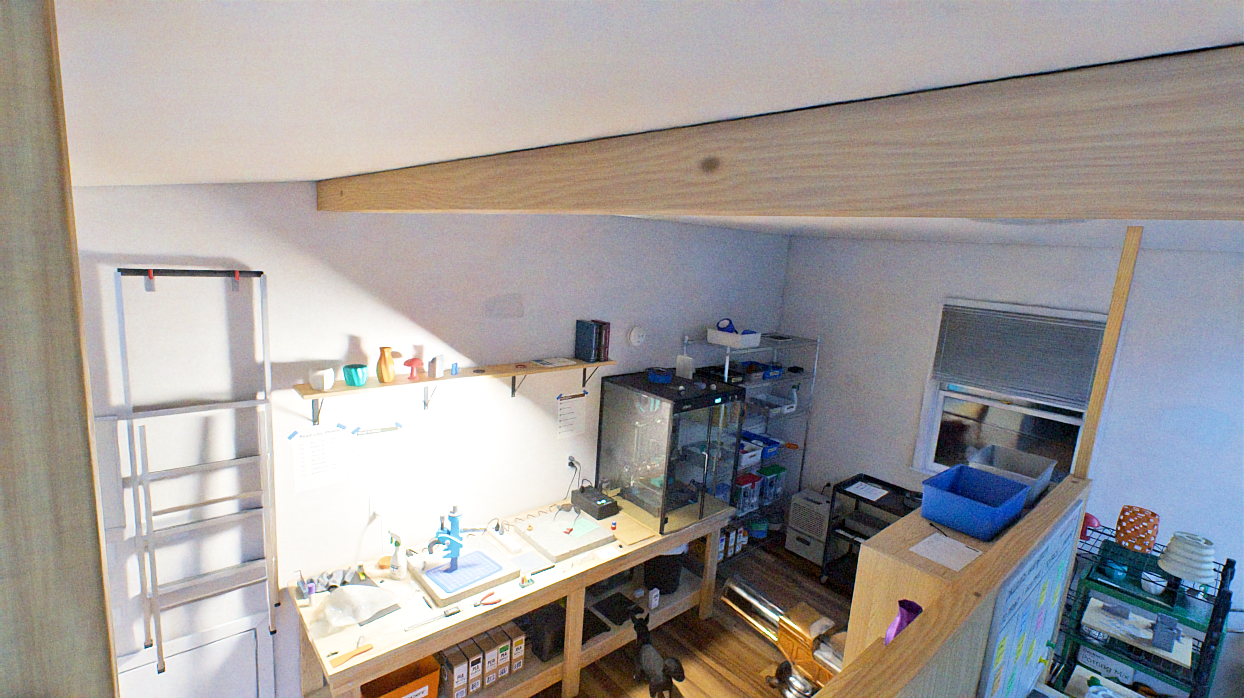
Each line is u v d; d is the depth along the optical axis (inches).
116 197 78.02
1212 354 115.65
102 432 81.12
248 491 95.06
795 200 27.37
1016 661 63.02
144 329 82.50
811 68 17.62
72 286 8.69
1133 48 16.64
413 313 108.31
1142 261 122.71
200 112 21.10
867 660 54.15
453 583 100.95
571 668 117.50
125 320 80.94
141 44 12.08
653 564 141.36
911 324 159.85
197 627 93.59
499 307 120.22
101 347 79.75
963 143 21.80
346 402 103.02
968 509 64.54
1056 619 76.89
